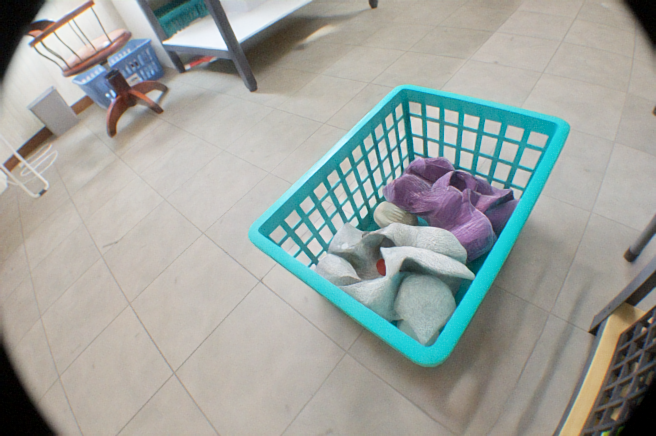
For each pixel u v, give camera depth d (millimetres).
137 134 1601
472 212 687
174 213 1093
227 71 1820
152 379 714
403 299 604
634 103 894
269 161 1146
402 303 604
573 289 614
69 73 1361
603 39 1163
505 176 843
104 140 1686
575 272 635
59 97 1874
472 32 1419
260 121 1343
